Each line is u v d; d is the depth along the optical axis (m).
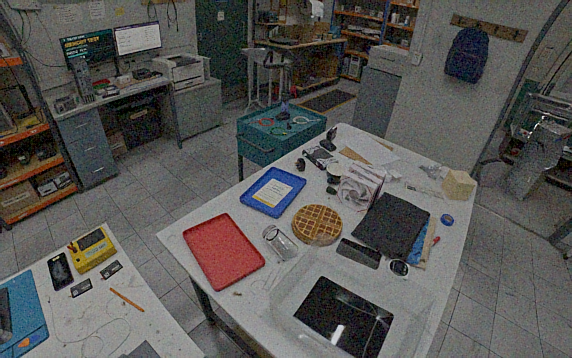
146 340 0.583
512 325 1.303
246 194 1.043
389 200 1.011
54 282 0.657
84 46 1.902
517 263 1.699
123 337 0.578
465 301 1.468
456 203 1.073
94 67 2.175
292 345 0.598
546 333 1.261
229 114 3.515
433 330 0.622
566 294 1.472
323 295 0.706
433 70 2.049
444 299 0.700
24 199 1.710
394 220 0.933
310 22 4.439
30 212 1.736
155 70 2.546
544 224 2.068
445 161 2.329
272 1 3.541
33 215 1.798
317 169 1.219
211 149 2.778
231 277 0.745
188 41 2.891
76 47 1.852
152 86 2.152
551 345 1.212
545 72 3.170
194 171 2.450
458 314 1.397
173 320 0.641
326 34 4.090
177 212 2.009
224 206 0.987
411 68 2.174
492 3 1.503
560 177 2.628
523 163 2.280
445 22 1.793
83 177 2.003
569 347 1.209
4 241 1.555
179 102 2.581
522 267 1.665
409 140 2.501
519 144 3.133
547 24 1.356
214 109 2.993
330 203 1.036
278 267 0.788
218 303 0.680
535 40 1.426
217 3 2.915
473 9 1.605
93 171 2.062
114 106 2.043
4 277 1.342
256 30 3.609
